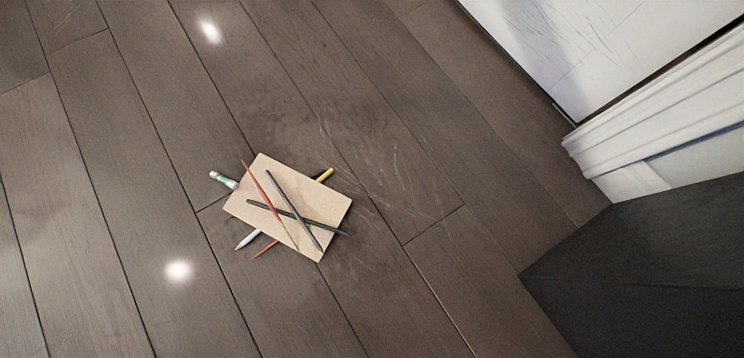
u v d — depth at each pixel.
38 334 0.419
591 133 0.449
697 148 0.350
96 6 0.607
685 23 0.324
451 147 0.507
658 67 0.366
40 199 0.480
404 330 0.419
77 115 0.528
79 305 0.431
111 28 0.589
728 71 0.286
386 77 0.551
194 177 0.491
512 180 0.489
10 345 0.415
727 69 0.286
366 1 0.609
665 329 0.248
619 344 0.312
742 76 0.281
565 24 0.435
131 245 0.457
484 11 0.548
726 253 0.215
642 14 0.352
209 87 0.546
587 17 0.405
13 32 0.586
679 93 0.329
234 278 0.442
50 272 0.445
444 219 0.468
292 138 0.513
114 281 0.441
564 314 0.377
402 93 0.540
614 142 0.423
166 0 0.611
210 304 0.431
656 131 0.368
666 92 0.341
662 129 0.361
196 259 0.450
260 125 0.521
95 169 0.496
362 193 0.482
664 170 0.394
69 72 0.557
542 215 0.470
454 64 0.560
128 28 0.589
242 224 0.467
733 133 0.315
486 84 0.546
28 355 0.411
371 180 0.489
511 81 0.548
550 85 0.510
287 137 0.513
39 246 0.457
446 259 0.450
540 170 0.494
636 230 0.334
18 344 0.415
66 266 0.448
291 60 0.563
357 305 0.430
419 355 0.410
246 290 0.436
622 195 0.454
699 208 0.294
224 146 0.509
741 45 0.273
